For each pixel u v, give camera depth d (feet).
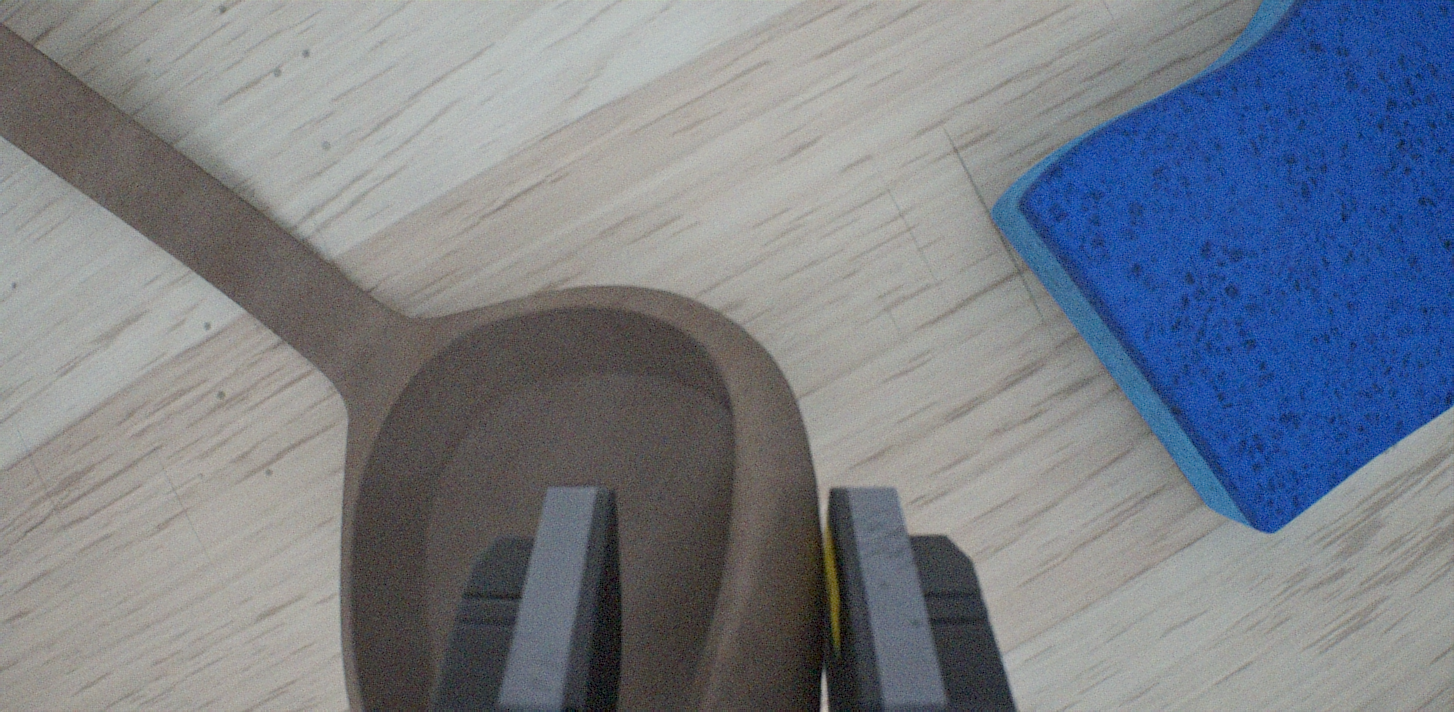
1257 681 0.641
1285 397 0.544
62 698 0.645
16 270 0.633
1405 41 0.535
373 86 0.628
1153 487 0.636
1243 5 0.623
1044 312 0.632
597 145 0.629
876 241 0.630
